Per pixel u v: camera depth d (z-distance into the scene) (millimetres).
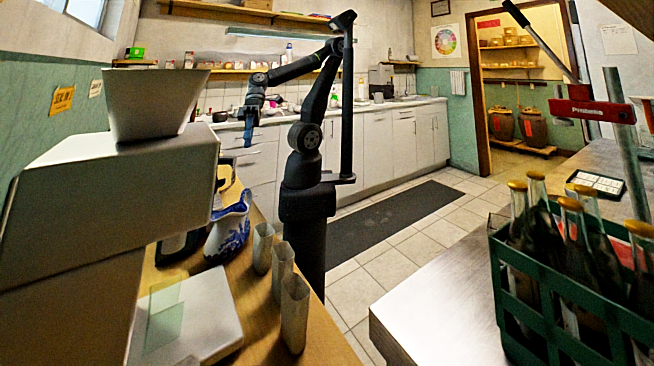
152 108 423
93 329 320
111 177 353
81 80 928
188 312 450
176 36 2256
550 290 344
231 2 2590
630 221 320
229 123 1892
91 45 974
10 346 283
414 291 483
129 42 1879
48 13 598
